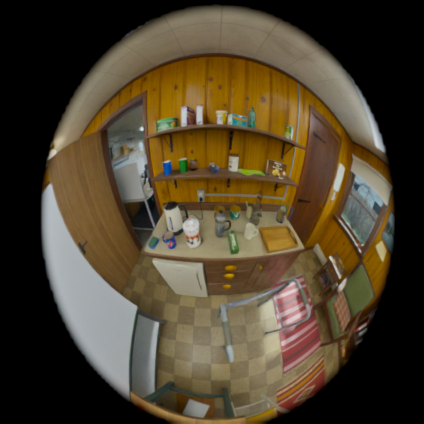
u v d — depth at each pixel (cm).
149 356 40.2
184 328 90.1
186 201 108.4
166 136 72.1
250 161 87.1
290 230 85.4
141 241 186.7
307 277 128.3
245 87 50.6
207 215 106.5
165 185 97.5
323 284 95.2
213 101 58.9
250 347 72.0
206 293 112.1
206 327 94.3
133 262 140.2
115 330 20.2
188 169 86.9
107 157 73.7
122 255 114.7
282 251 73.4
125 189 135.4
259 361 55.0
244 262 76.7
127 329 30.5
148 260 157.1
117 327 23.0
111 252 91.7
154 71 32.0
